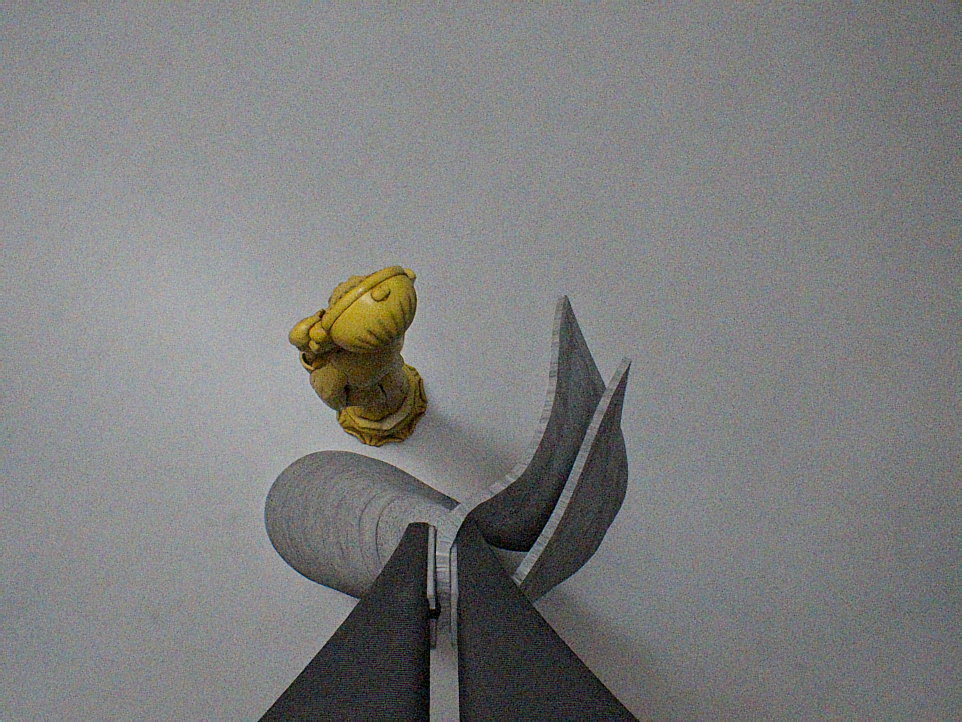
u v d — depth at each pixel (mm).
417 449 517
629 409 534
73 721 471
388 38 566
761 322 554
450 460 517
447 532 141
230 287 524
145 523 494
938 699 519
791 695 511
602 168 563
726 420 539
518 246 547
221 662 484
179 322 517
